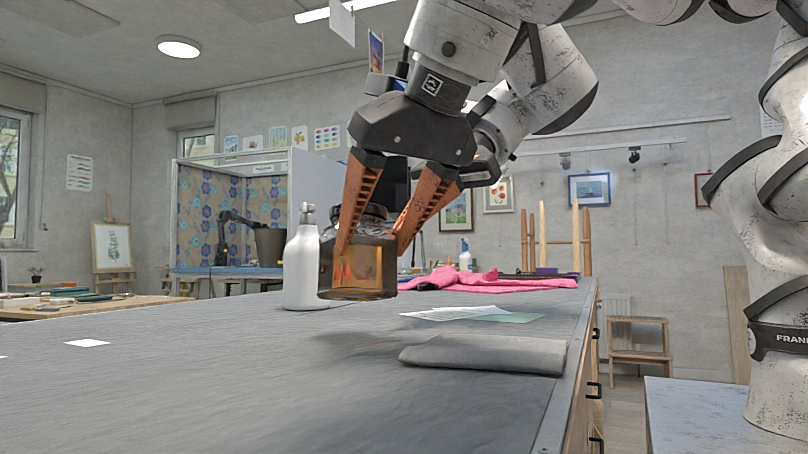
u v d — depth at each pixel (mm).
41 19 3871
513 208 4110
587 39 3977
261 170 5277
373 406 282
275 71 5113
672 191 3667
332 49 4577
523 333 527
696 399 749
